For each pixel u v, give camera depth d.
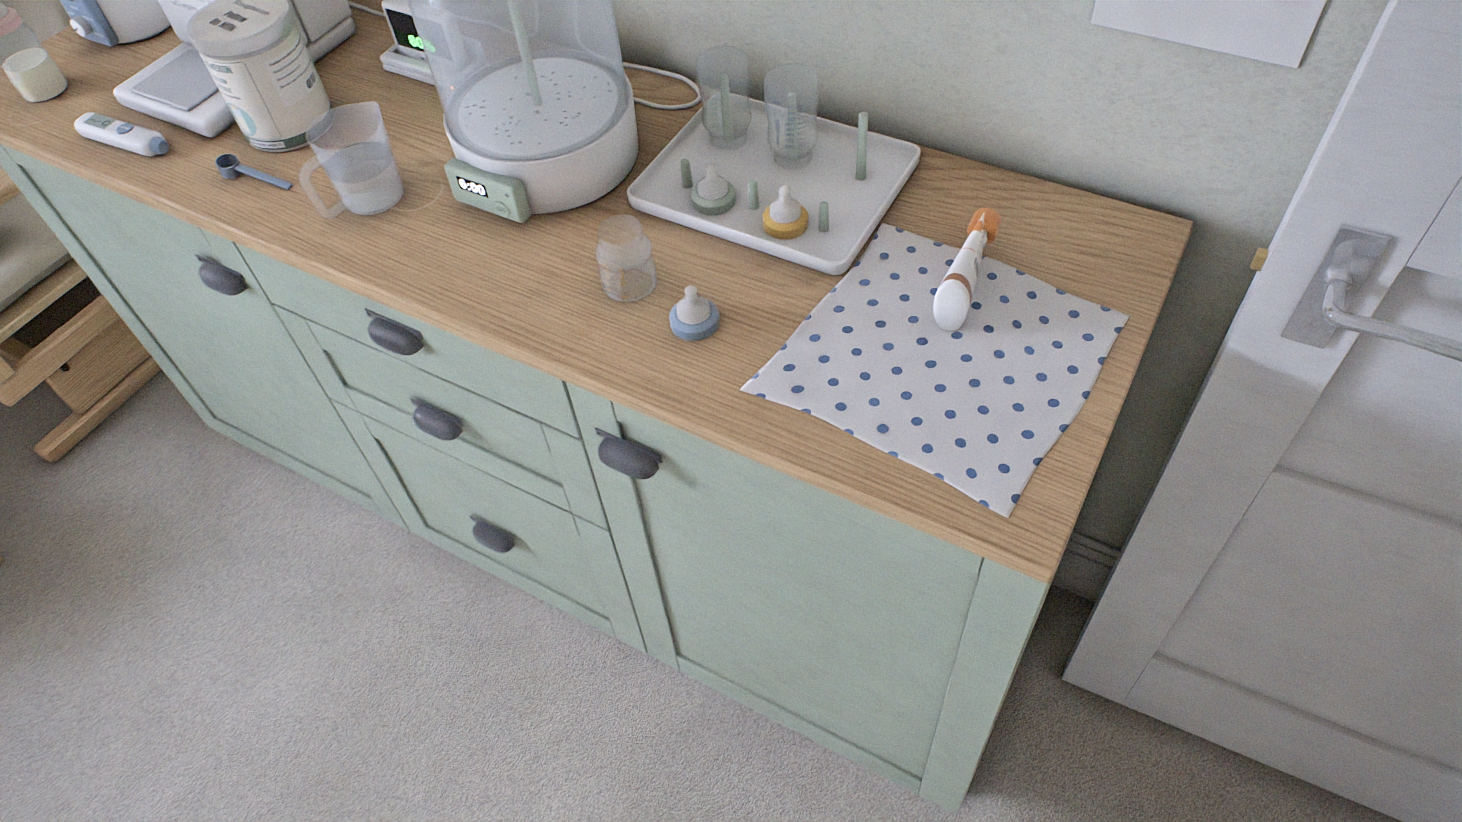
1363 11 0.941
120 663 1.887
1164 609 1.453
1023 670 1.771
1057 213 1.188
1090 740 1.688
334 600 1.943
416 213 1.260
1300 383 1.046
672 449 1.154
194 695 1.838
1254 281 1.007
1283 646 1.409
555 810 1.670
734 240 1.182
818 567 1.186
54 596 1.987
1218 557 1.333
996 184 1.227
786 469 1.005
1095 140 1.179
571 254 1.195
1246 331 1.029
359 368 1.462
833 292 1.128
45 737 1.805
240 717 1.806
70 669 1.886
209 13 1.272
